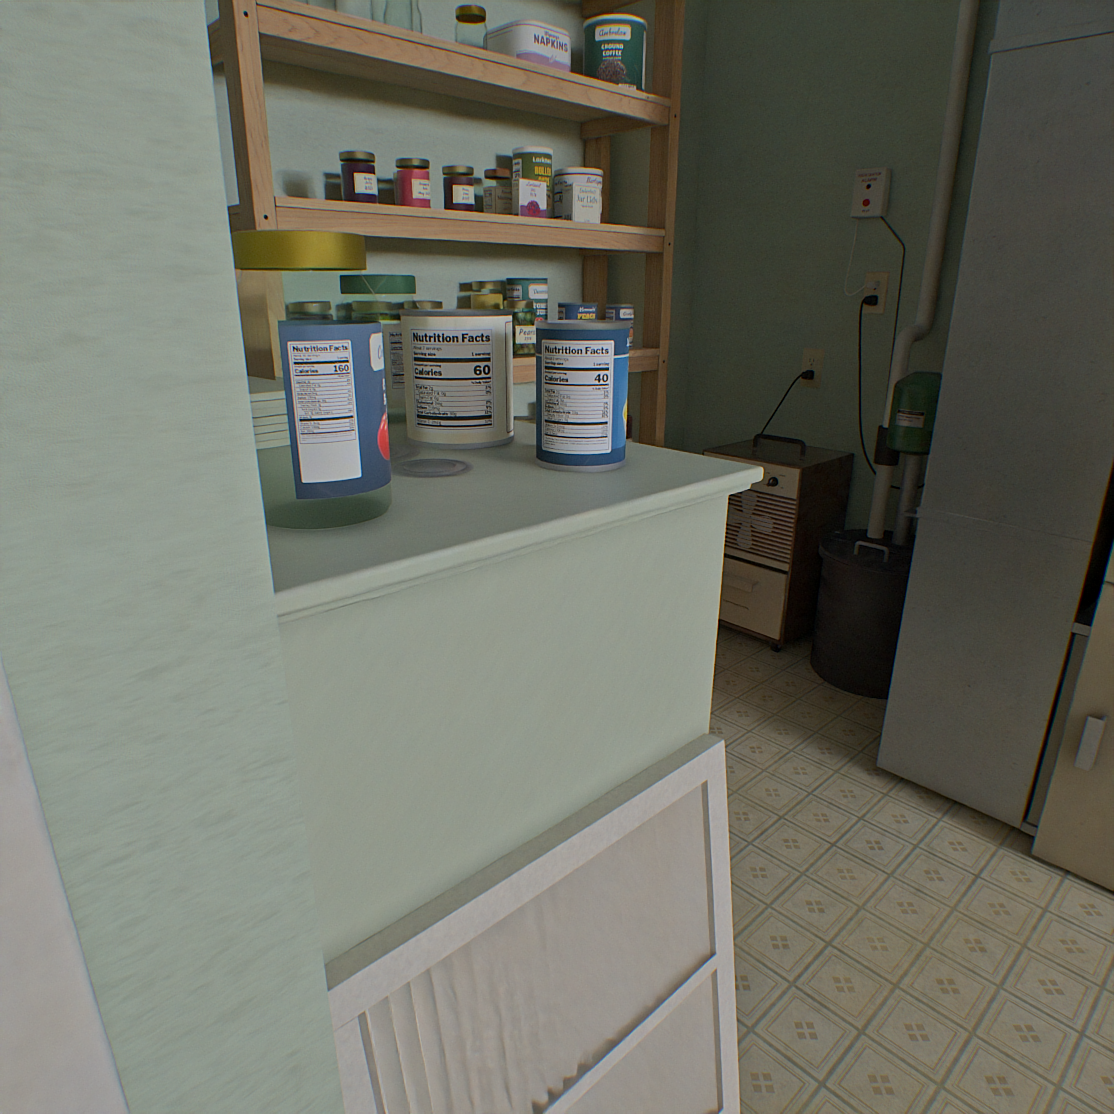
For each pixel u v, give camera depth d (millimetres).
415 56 1392
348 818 445
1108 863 1332
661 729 655
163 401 230
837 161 2119
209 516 248
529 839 567
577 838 570
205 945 286
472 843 524
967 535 1436
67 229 202
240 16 1177
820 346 2282
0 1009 223
